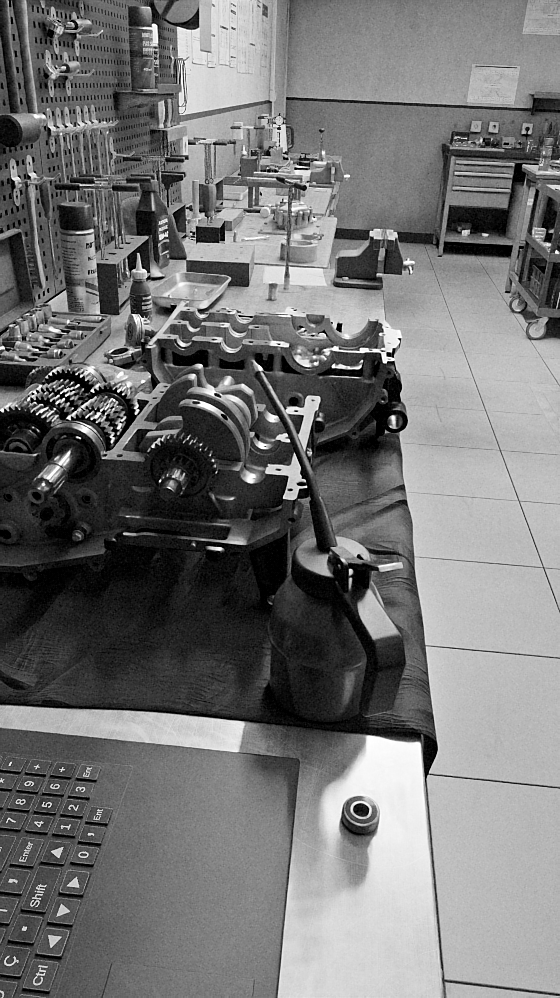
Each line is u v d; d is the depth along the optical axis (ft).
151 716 2.032
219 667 2.206
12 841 1.602
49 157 5.444
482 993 4.235
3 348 4.217
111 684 2.124
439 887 4.785
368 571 1.815
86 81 6.046
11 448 2.417
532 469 10.118
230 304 5.743
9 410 2.415
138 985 1.365
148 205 6.348
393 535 2.854
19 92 4.886
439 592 7.574
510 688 6.402
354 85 22.265
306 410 2.797
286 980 1.450
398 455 3.522
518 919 4.621
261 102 17.390
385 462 3.426
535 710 6.186
